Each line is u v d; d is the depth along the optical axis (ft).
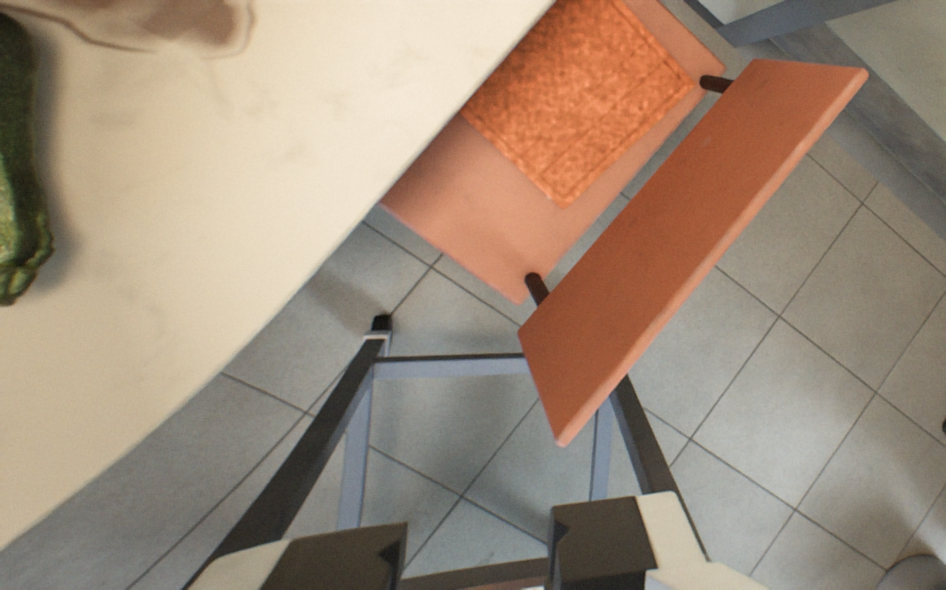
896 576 5.145
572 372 1.926
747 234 4.689
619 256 2.220
